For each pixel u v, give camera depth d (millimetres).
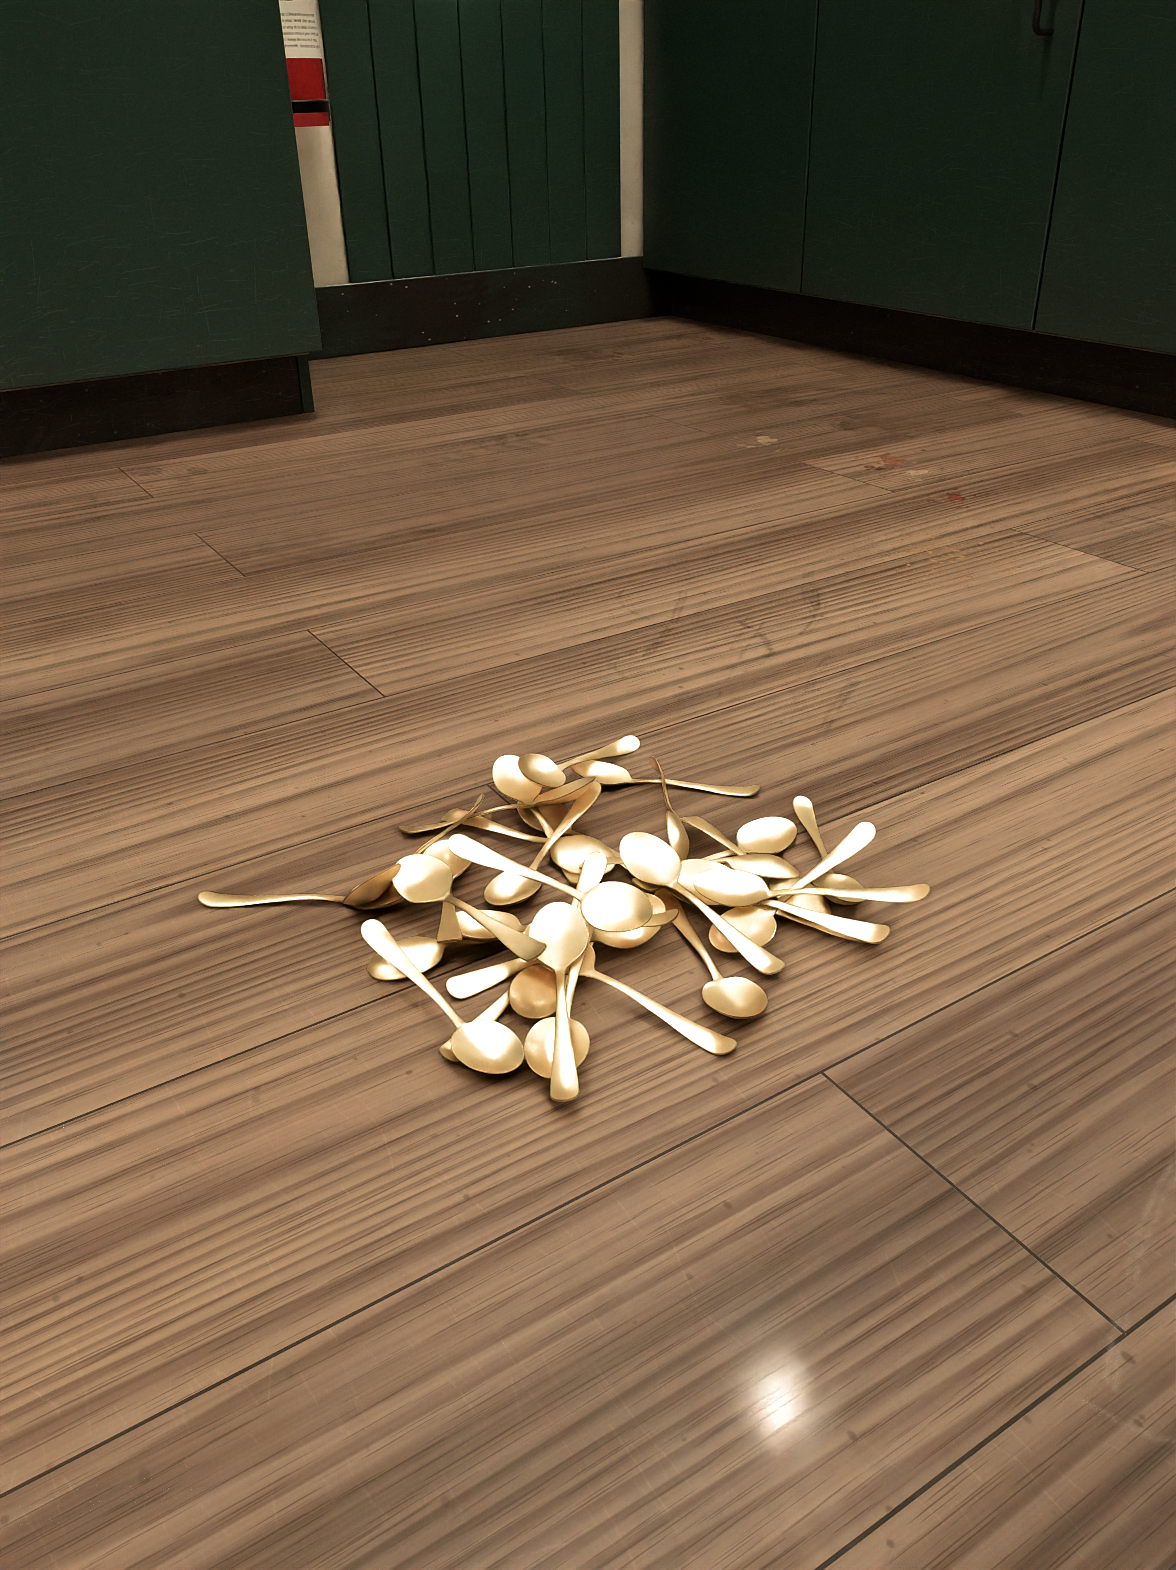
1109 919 723
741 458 1651
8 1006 673
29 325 1617
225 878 780
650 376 2144
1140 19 1593
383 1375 474
